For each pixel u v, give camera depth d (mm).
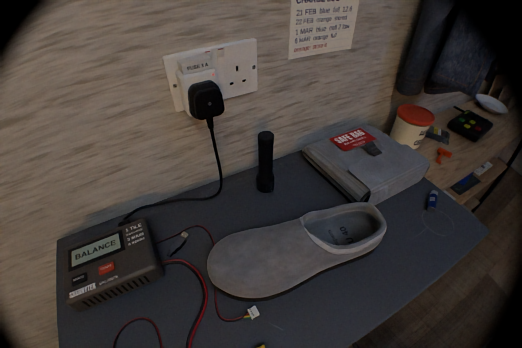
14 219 371
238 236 348
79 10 248
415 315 1058
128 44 299
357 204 375
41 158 336
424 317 1047
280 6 352
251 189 482
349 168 430
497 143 642
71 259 338
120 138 378
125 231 371
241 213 442
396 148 465
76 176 382
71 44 267
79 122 332
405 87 545
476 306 1045
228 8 324
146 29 297
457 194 919
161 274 349
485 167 1019
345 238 383
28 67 258
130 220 441
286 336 303
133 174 431
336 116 574
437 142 647
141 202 479
